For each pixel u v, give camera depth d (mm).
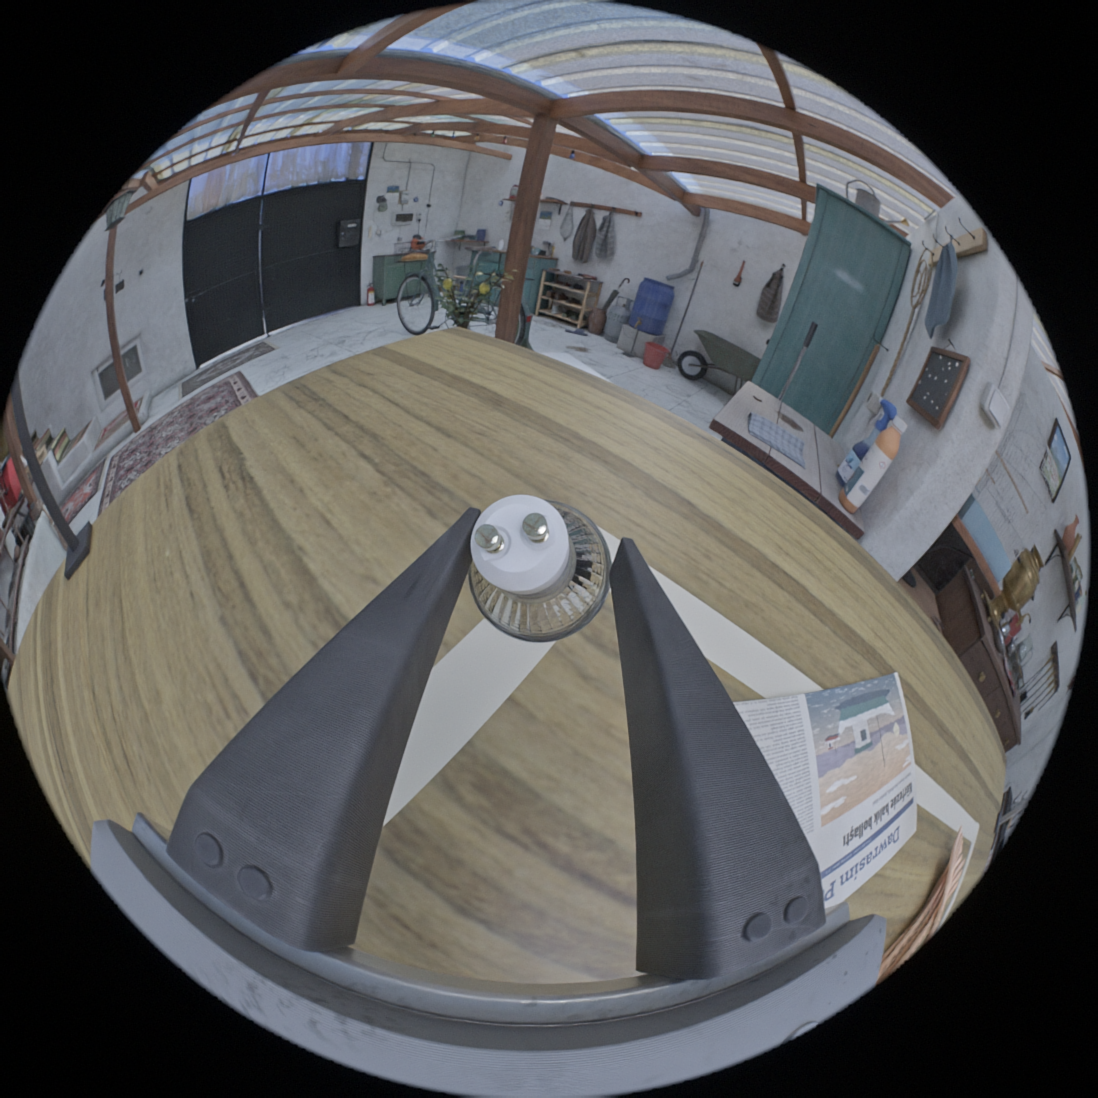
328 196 2065
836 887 79
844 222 460
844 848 100
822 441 803
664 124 693
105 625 108
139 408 1534
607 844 126
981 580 543
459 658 181
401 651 51
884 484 510
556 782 146
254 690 140
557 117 669
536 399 383
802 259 725
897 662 219
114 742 64
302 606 180
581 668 189
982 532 259
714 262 2473
